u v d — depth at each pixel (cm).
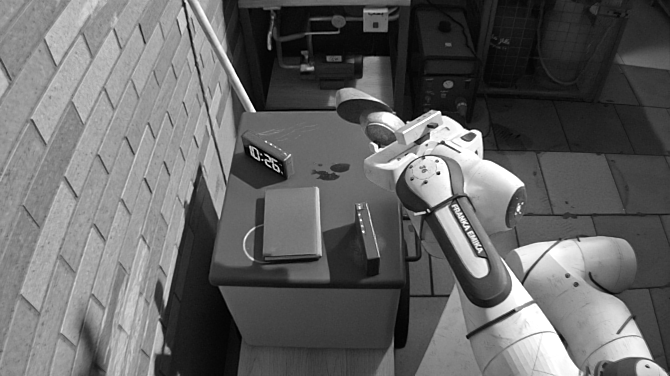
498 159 247.0
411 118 263.6
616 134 256.4
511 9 247.5
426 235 77.0
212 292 175.2
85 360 86.0
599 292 71.7
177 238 140.8
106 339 95.2
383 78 259.3
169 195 134.4
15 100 65.5
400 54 219.1
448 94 246.6
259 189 134.1
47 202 75.7
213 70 174.8
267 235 122.3
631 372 50.7
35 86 70.6
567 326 72.8
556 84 274.4
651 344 182.8
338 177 135.8
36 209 72.4
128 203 108.3
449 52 234.2
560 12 244.3
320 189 133.5
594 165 242.9
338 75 247.3
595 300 70.8
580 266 77.8
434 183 70.5
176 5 133.3
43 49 71.8
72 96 83.1
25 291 68.5
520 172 241.5
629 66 294.2
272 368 147.3
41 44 71.0
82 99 86.4
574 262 77.9
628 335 64.6
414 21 265.2
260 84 235.2
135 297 110.9
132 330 108.6
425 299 202.7
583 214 225.1
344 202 130.7
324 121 148.8
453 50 235.2
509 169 242.9
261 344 150.4
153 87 120.6
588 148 250.3
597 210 225.8
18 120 66.6
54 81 76.1
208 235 171.3
